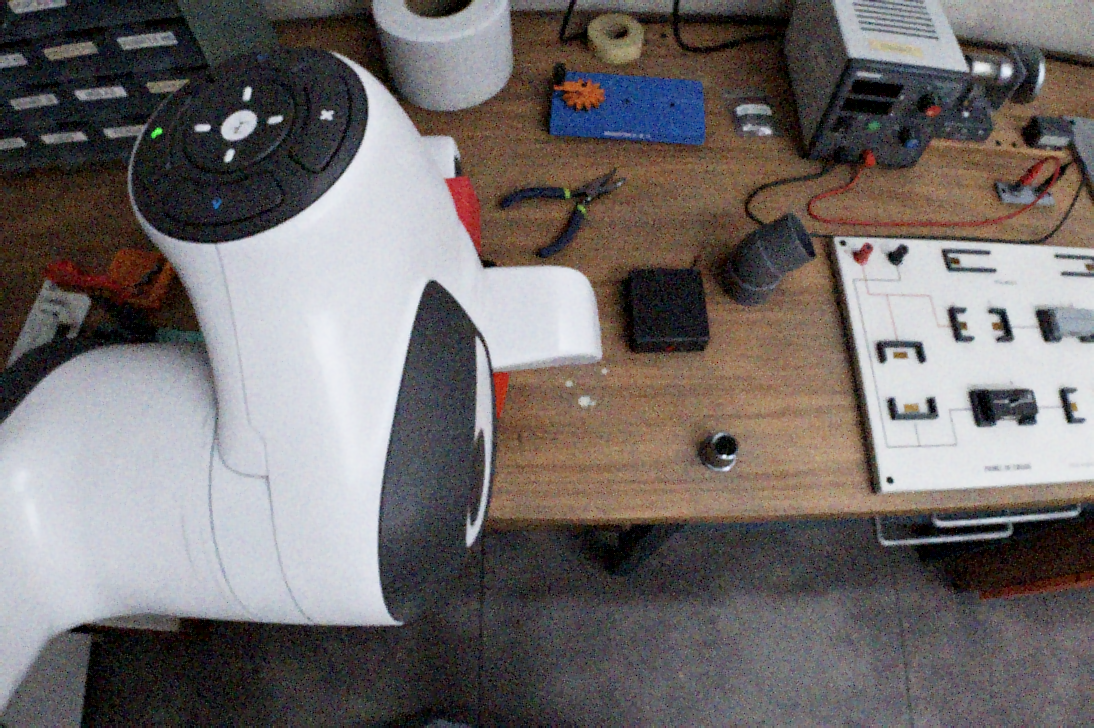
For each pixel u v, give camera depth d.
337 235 0.161
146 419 0.177
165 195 0.155
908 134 0.666
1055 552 1.063
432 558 0.186
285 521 0.170
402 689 1.294
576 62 0.794
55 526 0.170
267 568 0.173
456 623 1.352
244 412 0.166
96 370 0.191
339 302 0.168
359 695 1.285
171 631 1.222
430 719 1.116
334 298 0.167
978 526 1.310
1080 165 0.746
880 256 0.664
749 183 0.719
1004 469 0.569
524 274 0.363
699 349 0.627
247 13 0.675
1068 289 0.653
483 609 1.366
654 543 0.932
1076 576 1.006
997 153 0.749
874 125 0.666
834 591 1.386
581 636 1.346
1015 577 1.172
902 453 0.576
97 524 0.171
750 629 1.353
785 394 0.616
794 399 0.614
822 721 1.272
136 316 0.578
